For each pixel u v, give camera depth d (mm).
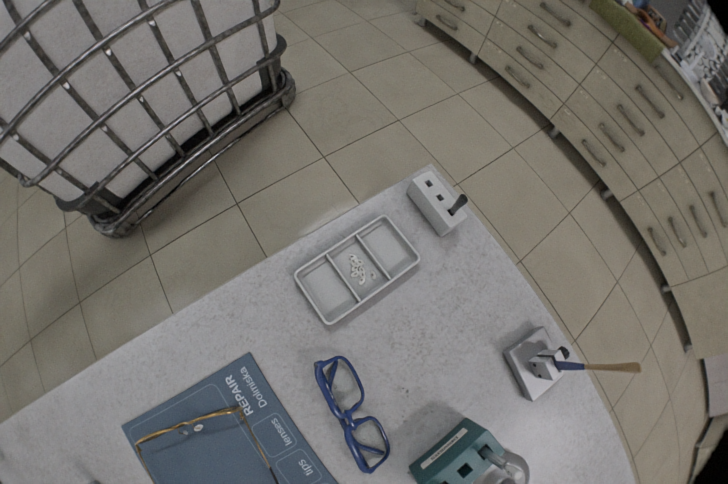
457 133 1349
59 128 611
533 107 1458
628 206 1079
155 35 660
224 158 1269
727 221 528
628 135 921
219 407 257
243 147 1292
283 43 1104
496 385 271
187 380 268
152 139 912
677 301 918
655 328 977
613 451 224
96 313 988
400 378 275
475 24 1326
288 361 280
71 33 460
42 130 563
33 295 990
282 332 291
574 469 223
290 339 288
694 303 801
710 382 704
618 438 230
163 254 1094
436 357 283
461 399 266
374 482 235
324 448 248
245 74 1033
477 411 261
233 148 1290
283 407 261
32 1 290
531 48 1136
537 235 1155
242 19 859
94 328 964
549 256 1120
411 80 1484
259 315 297
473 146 1322
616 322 1002
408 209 345
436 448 239
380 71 1505
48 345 912
